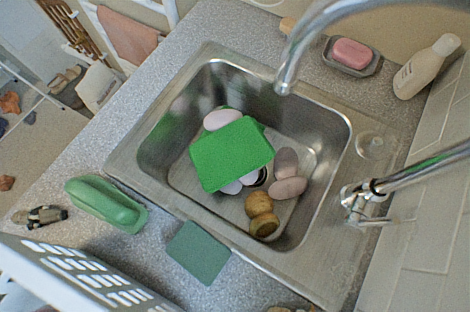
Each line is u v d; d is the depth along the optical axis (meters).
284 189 0.570
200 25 0.595
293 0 0.555
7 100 1.571
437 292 0.252
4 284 0.335
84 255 0.368
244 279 0.392
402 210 0.389
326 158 0.576
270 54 0.561
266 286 0.388
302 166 0.640
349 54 0.513
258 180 0.627
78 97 1.529
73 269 0.273
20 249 0.200
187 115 0.593
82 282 0.247
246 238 0.412
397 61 0.548
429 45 0.487
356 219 0.359
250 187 0.619
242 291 0.386
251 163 0.507
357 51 0.513
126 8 0.923
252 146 0.523
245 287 0.388
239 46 0.570
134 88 0.528
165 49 0.568
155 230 0.420
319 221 0.422
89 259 0.360
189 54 0.562
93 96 1.262
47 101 1.580
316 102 0.512
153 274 0.395
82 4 0.905
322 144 0.606
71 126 1.512
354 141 0.477
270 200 0.583
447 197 0.309
